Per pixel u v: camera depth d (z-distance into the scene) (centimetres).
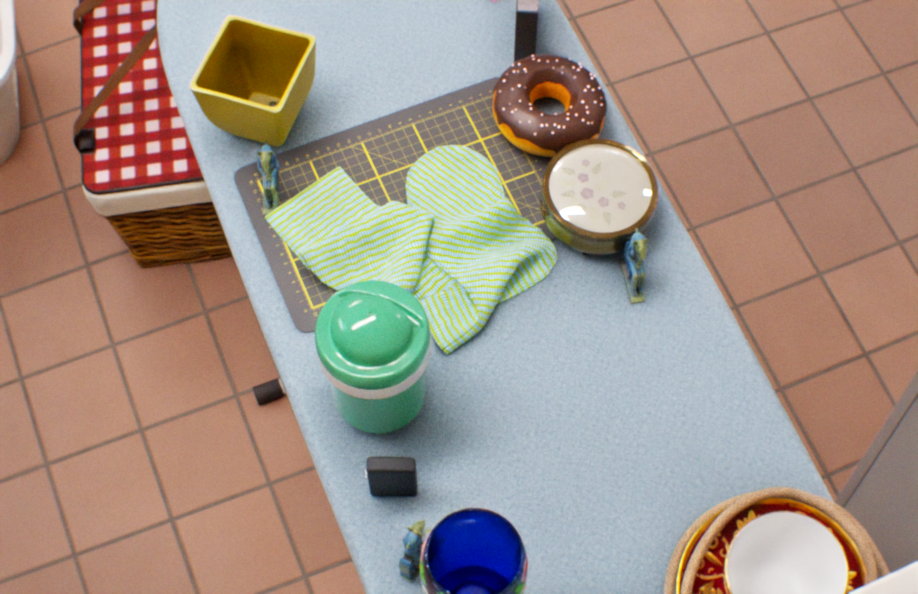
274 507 213.0
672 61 250.5
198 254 229.9
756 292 229.5
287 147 134.4
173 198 211.0
